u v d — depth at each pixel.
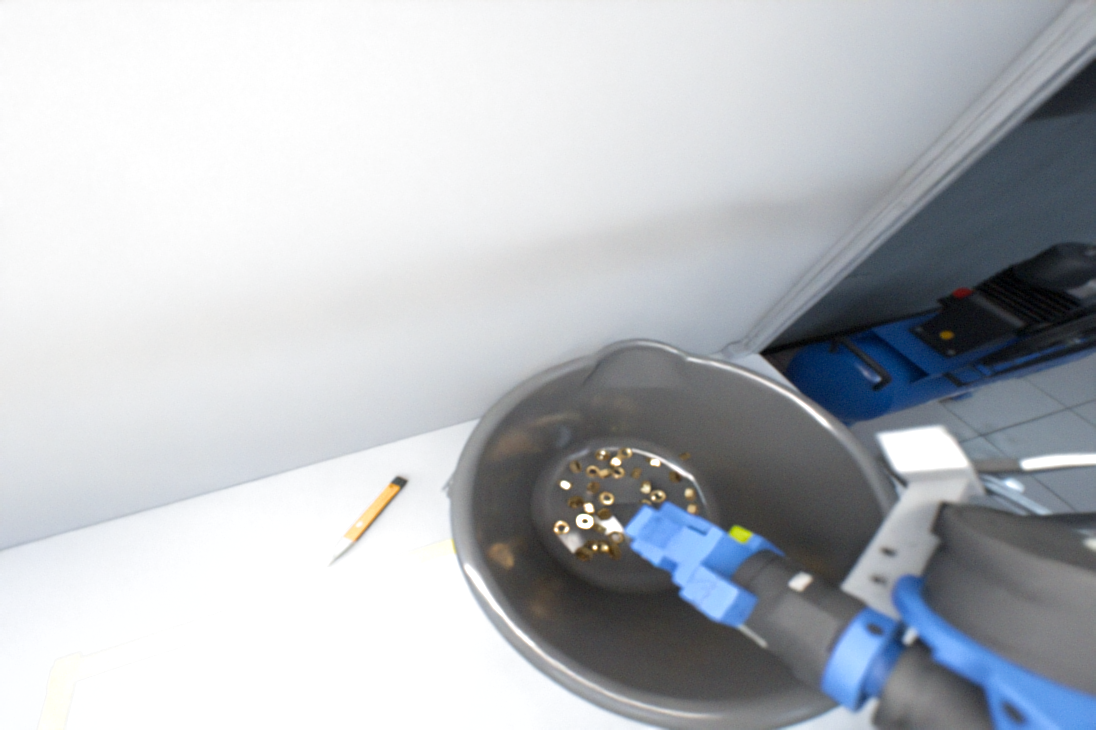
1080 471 1.329
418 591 0.444
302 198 0.197
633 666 0.250
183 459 0.412
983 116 0.292
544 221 0.264
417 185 0.210
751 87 0.220
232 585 0.450
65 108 0.140
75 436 0.317
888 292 1.358
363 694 0.388
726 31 0.188
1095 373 1.588
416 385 0.425
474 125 0.191
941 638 0.134
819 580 0.194
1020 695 0.109
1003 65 0.265
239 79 0.148
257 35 0.139
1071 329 0.773
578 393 0.407
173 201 0.180
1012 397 1.520
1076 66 0.253
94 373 0.261
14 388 0.251
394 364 0.371
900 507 0.185
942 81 0.261
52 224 0.173
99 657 0.409
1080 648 0.113
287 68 0.149
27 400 0.264
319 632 0.420
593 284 0.353
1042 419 1.458
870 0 0.196
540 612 0.273
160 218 0.185
